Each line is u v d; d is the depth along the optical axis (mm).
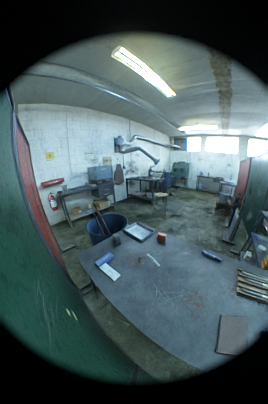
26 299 109
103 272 487
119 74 1062
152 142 4562
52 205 2176
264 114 1150
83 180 2790
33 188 839
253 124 1841
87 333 240
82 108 2013
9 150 255
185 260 539
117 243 673
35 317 95
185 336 200
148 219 2610
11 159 283
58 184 2291
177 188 5642
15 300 80
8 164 245
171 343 187
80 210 2668
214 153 4338
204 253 554
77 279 1114
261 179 1135
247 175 1988
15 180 321
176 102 1978
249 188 1747
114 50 497
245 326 151
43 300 167
